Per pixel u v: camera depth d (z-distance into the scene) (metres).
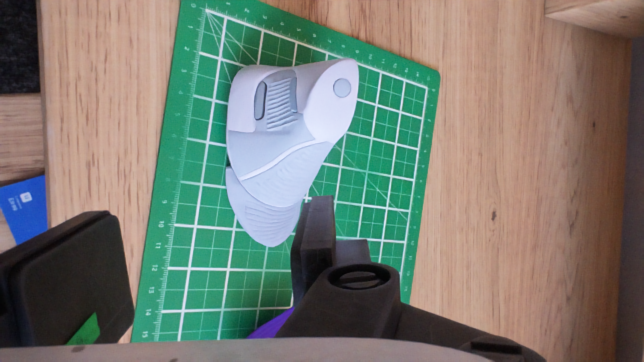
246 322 0.303
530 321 0.498
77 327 0.096
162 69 0.265
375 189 0.357
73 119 0.241
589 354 0.578
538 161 0.486
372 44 0.350
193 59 0.271
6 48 0.832
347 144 0.339
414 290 0.394
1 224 0.465
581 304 0.558
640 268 0.617
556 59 0.491
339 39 0.329
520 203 0.472
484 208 0.440
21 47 0.845
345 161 0.339
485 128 0.432
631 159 0.620
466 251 0.429
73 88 0.240
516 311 0.482
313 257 0.075
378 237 0.363
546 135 0.491
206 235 0.283
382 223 0.364
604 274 0.586
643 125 0.607
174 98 0.267
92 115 0.246
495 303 0.460
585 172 0.542
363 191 0.351
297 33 0.309
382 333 0.054
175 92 0.267
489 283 0.452
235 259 0.295
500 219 0.455
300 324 0.056
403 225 0.377
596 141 0.551
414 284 0.393
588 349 0.576
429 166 0.394
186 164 0.273
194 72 0.272
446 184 0.407
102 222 0.108
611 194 0.582
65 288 0.093
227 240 0.291
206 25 0.274
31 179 0.470
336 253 0.095
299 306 0.061
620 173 0.592
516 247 0.474
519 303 0.484
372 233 0.359
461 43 0.406
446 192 0.408
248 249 0.300
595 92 0.542
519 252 0.477
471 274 0.436
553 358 0.530
